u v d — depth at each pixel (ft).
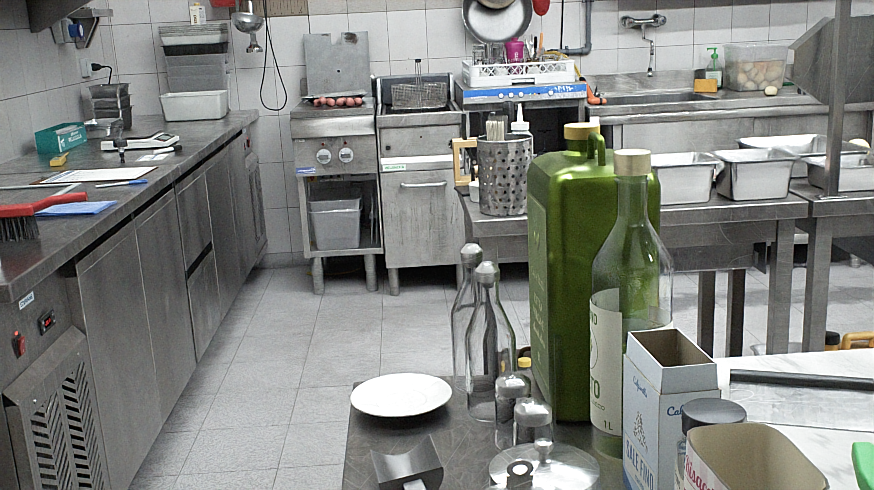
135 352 8.182
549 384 3.152
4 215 6.537
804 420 3.066
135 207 8.172
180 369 9.707
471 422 3.194
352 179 14.285
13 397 5.762
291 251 16.287
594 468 2.412
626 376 2.627
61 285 6.799
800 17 15.624
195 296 10.573
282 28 15.266
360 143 13.766
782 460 1.962
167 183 9.320
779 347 7.119
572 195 2.914
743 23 15.602
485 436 3.085
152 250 8.916
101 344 7.308
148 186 8.638
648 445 2.474
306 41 15.166
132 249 8.274
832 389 3.242
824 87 6.844
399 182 13.734
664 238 6.878
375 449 3.032
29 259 6.071
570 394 3.096
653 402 2.403
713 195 7.112
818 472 1.813
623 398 2.674
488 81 13.708
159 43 15.240
